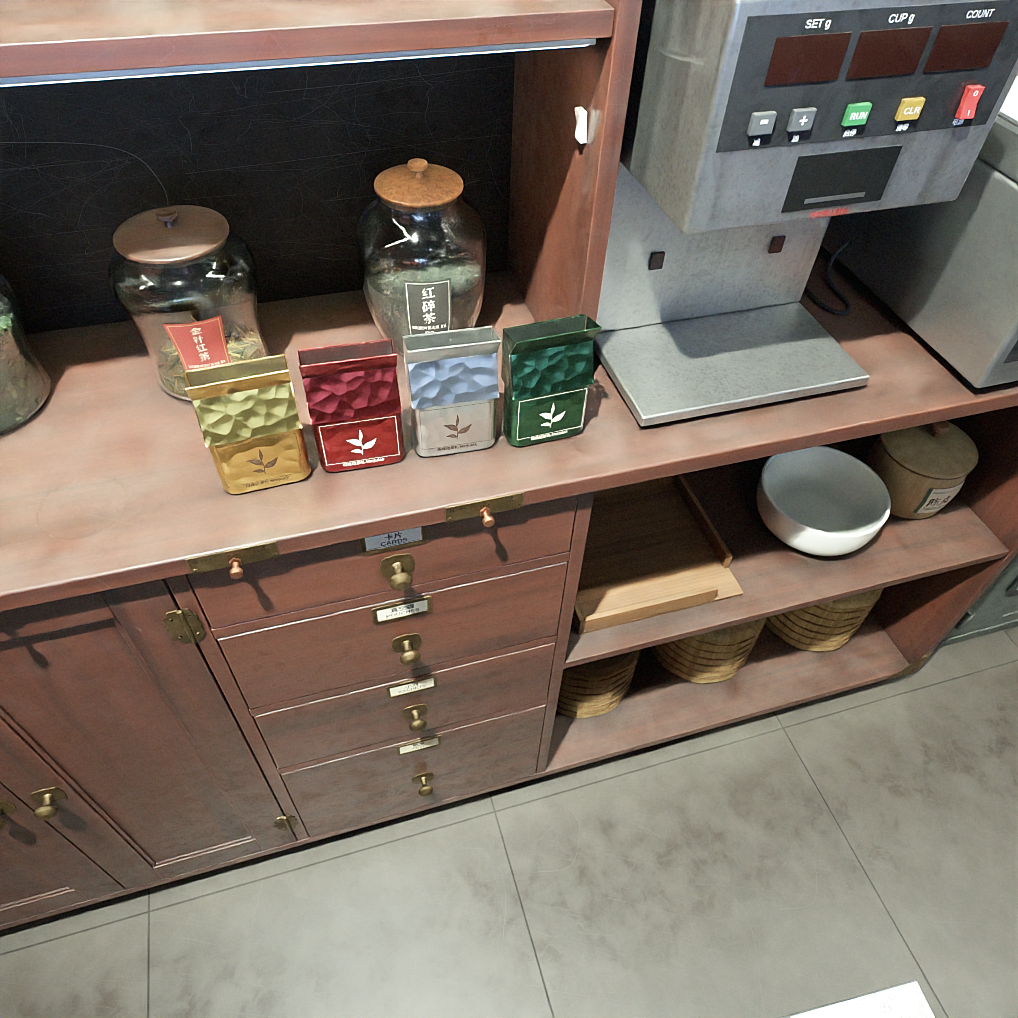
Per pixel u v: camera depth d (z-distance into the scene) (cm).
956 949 126.9
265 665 86.5
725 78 55.3
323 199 87.8
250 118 79.4
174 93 75.8
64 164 77.6
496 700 109.6
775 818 140.3
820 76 57.1
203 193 83.5
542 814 139.4
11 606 66.6
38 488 73.4
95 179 79.4
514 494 75.1
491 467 77.3
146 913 126.6
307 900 128.7
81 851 107.0
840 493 129.1
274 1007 118.5
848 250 100.7
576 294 78.7
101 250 84.8
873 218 95.4
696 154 59.9
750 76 55.7
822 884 133.0
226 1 56.7
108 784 96.9
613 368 85.1
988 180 79.1
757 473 134.3
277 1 57.1
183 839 114.9
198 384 67.1
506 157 90.4
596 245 73.2
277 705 93.6
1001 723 154.4
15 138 74.7
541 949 124.9
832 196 65.7
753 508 128.7
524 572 87.9
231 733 95.1
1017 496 120.9
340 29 54.3
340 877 131.2
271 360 67.8
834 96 58.8
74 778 93.6
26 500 72.4
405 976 121.8
